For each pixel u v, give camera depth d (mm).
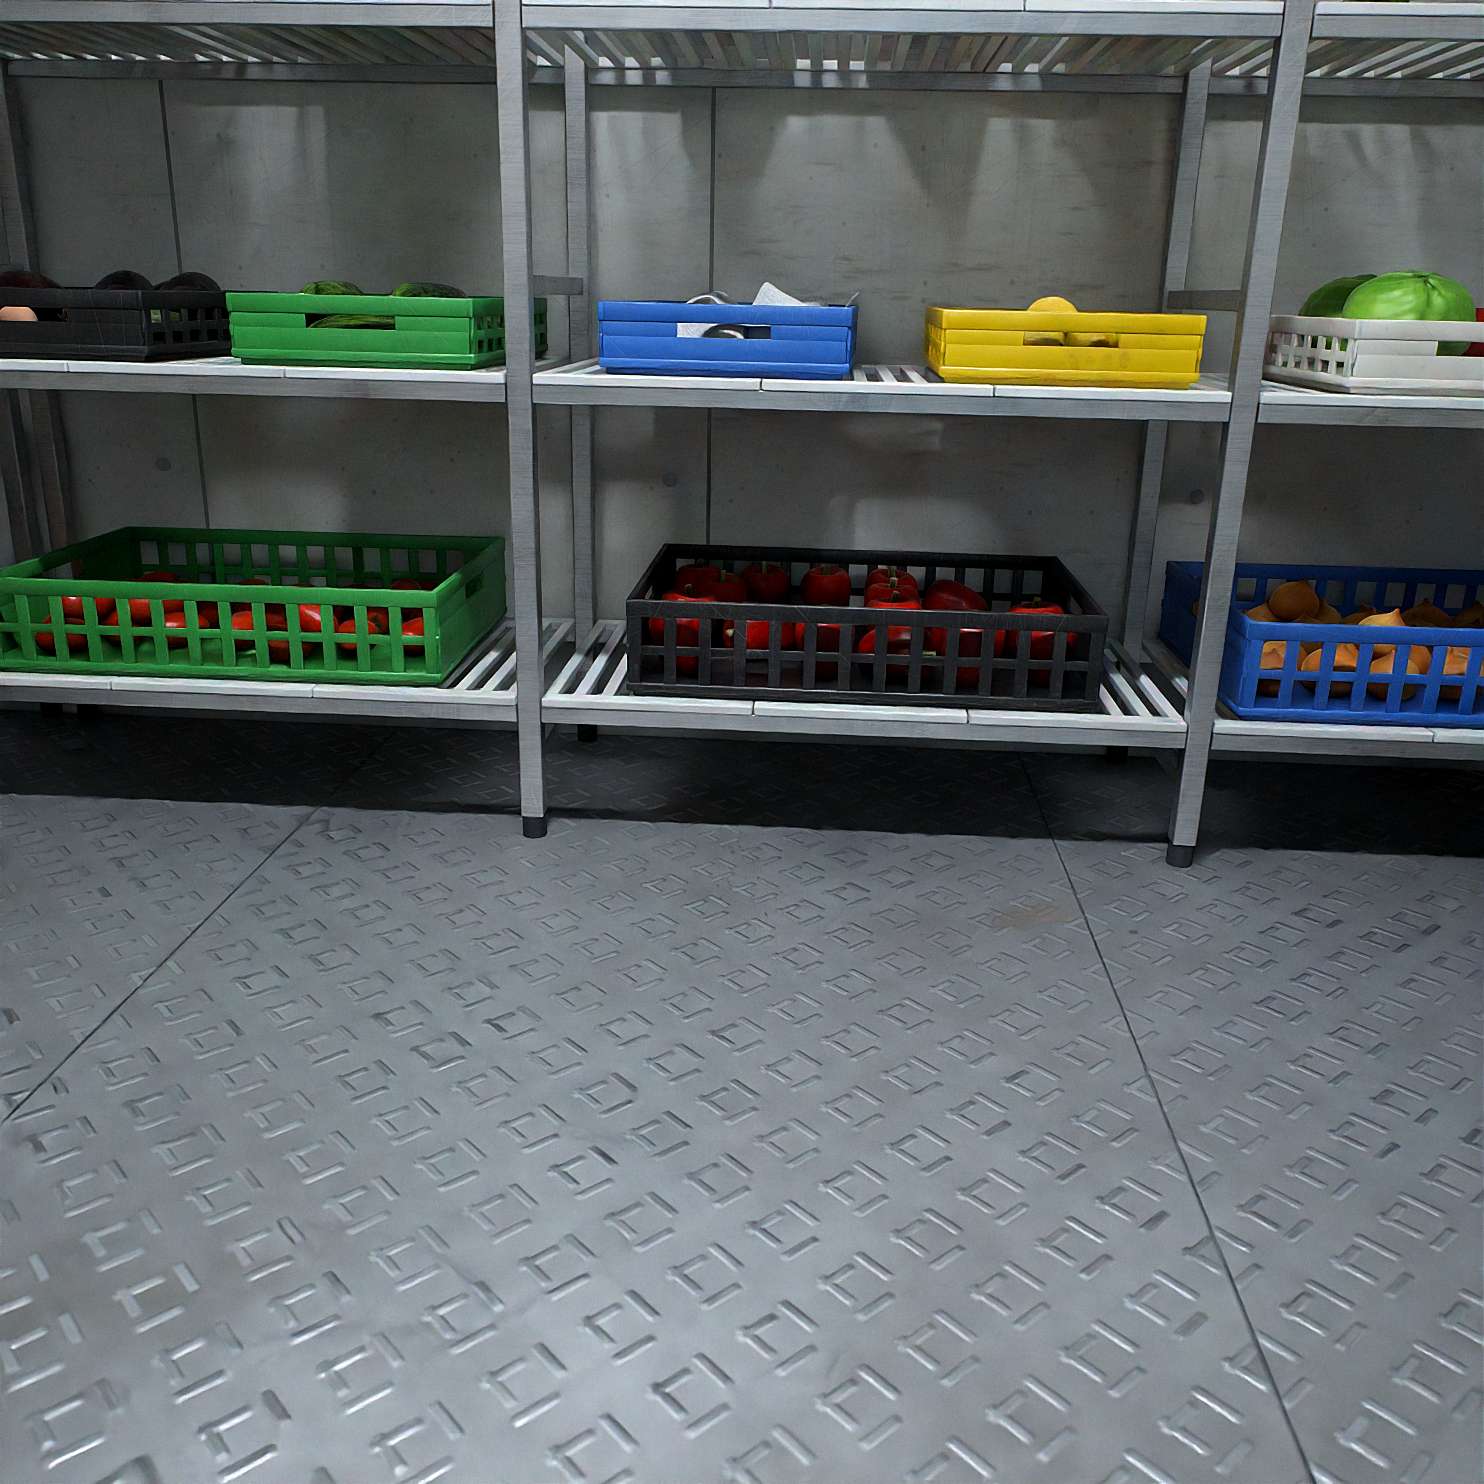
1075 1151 1137
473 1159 1108
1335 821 1878
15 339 1608
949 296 1934
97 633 1718
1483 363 1512
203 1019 1309
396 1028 1301
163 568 2094
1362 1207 1074
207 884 1601
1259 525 2009
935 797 1933
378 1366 894
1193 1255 1016
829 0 1421
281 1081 1210
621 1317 942
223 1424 846
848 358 1552
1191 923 1559
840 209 1906
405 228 1952
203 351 1753
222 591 1692
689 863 1691
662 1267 991
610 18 1442
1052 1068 1259
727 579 1921
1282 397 1519
